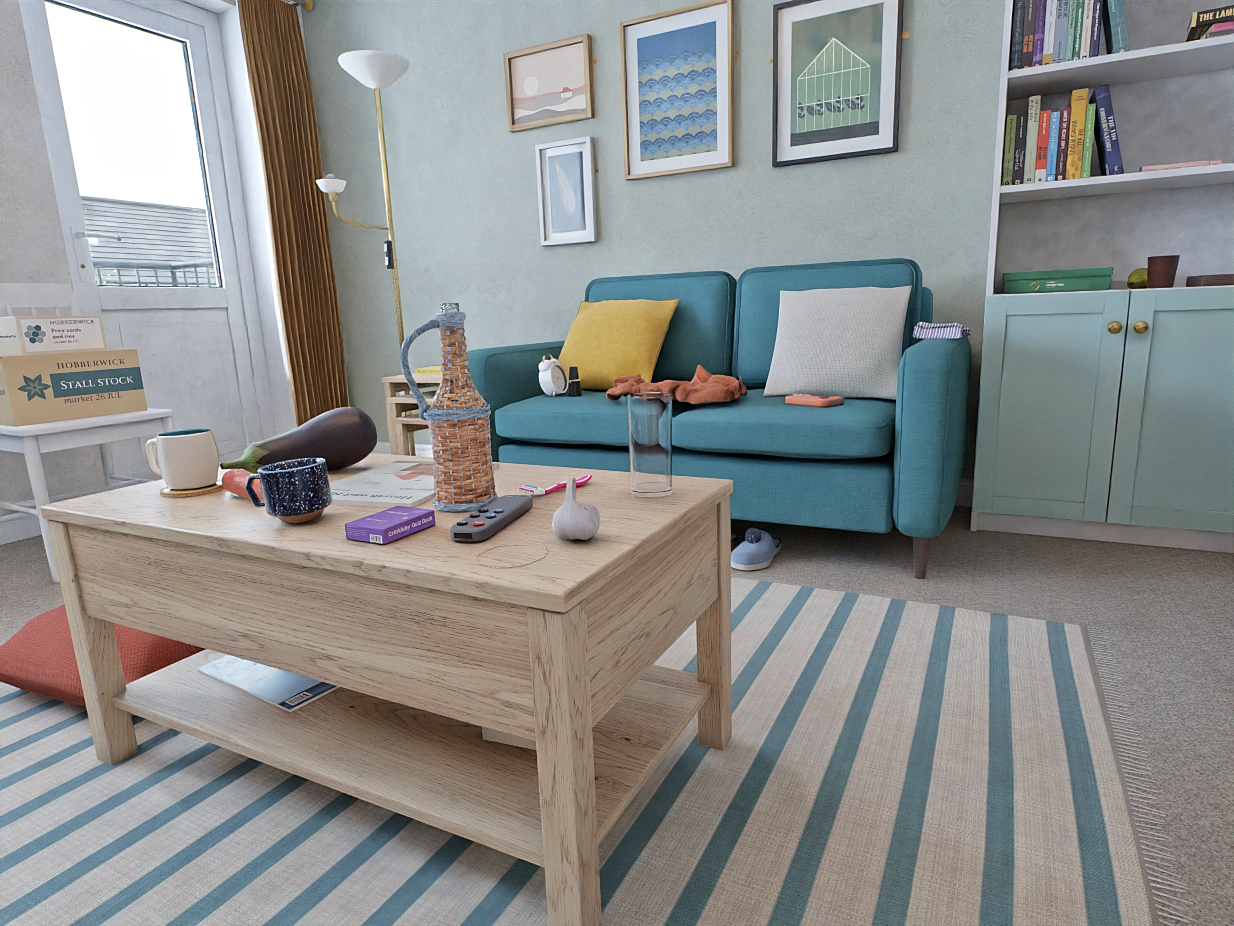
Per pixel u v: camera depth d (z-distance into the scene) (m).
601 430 2.157
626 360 2.445
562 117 2.937
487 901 0.907
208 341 3.335
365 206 3.540
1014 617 1.652
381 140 3.055
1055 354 2.078
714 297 2.554
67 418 2.205
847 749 1.188
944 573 1.940
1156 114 2.092
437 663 0.819
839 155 2.496
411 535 0.912
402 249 3.490
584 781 0.775
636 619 0.879
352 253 3.640
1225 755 1.140
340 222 3.635
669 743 1.037
